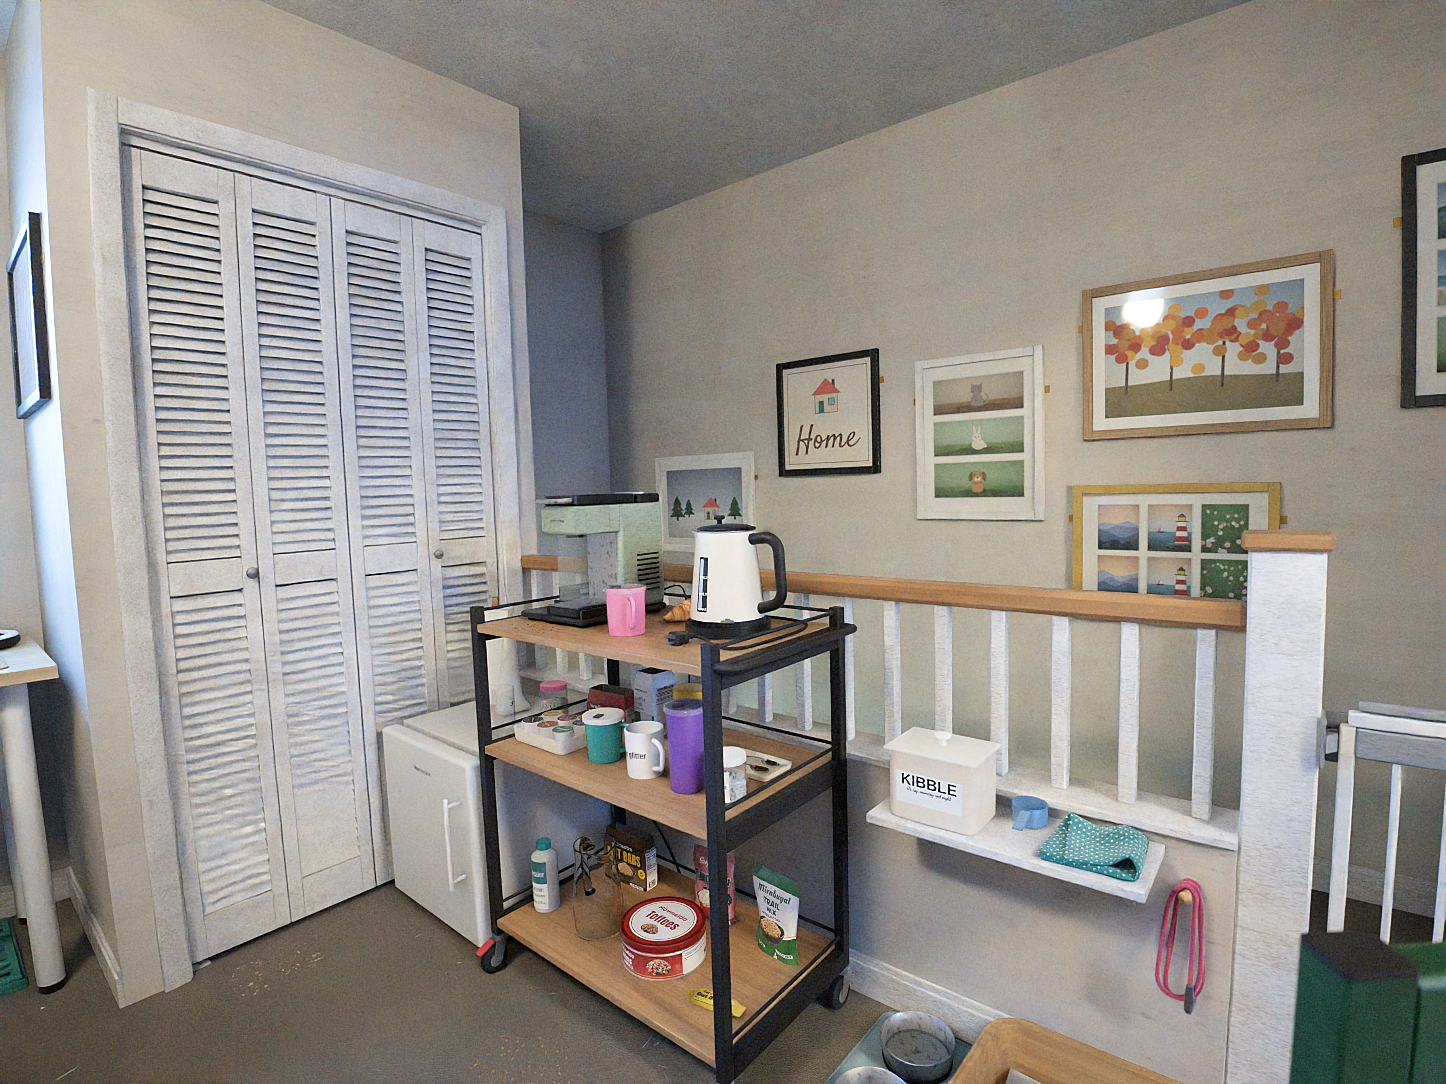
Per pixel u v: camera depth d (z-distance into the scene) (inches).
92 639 60.95
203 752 68.70
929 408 100.10
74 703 66.17
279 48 70.88
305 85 72.95
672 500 133.17
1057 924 52.46
